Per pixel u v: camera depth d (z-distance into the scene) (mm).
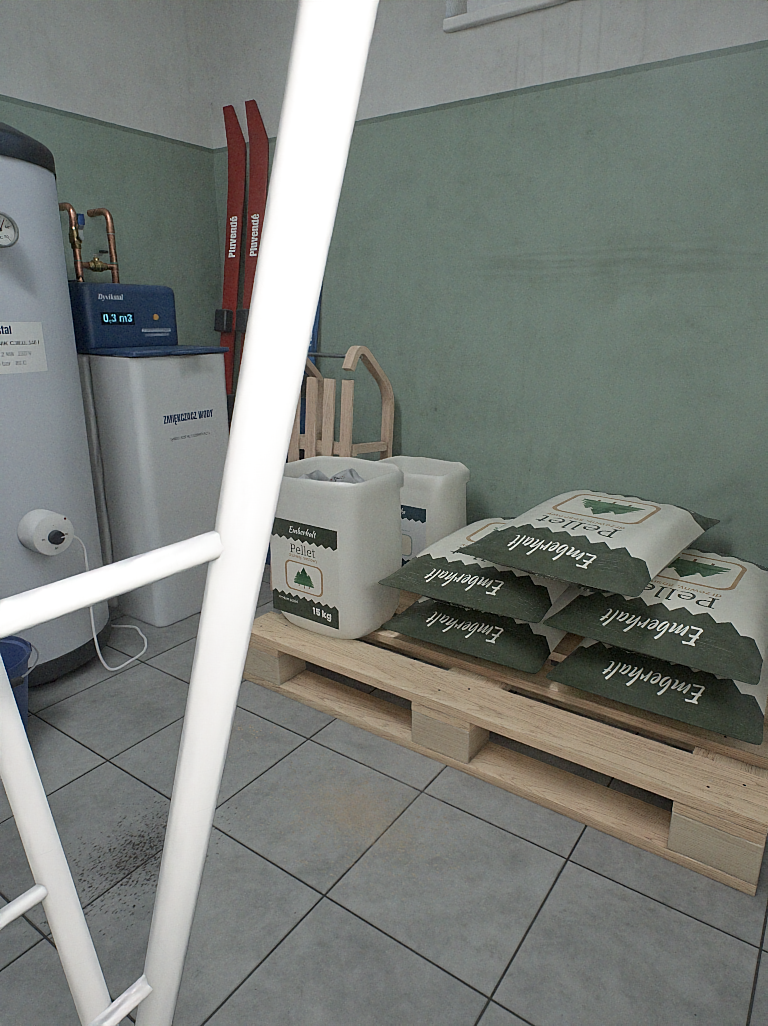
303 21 118
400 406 2228
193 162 2383
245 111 2320
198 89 2353
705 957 982
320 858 1159
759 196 1533
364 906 1065
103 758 1420
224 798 1302
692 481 1755
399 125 2002
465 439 2115
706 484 1737
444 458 2175
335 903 1072
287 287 135
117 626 2010
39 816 284
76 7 1972
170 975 242
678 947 998
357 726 1527
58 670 1672
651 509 1565
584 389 1863
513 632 1472
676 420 1744
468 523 2179
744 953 989
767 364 1599
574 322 1837
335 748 1454
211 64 2359
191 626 2021
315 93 120
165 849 216
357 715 1536
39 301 1507
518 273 1896
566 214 1785
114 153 2138
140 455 1864
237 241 2406
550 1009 908
